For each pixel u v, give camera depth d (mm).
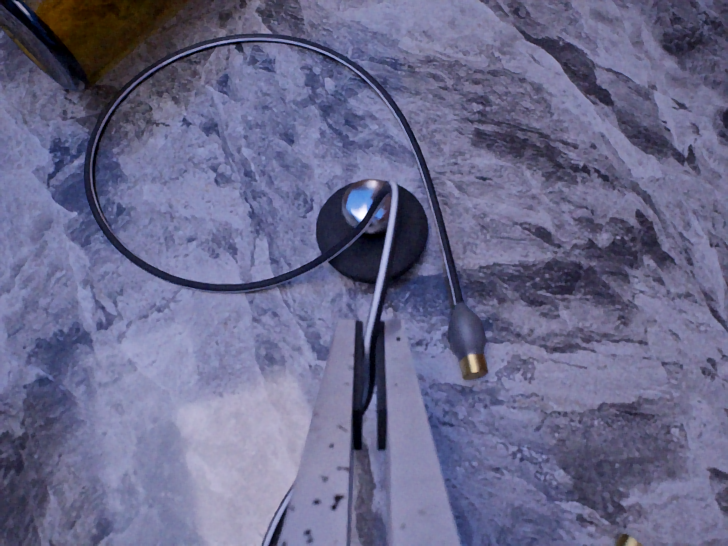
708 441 198
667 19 272
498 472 196
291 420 204
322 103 258
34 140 255
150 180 245
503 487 194
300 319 219
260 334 217
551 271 224
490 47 268
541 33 270
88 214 239
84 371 213
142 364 214
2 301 225
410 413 126
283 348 215
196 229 235
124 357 215
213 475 198
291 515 103
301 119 255
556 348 212
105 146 252
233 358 214
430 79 262
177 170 247
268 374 211
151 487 197
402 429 121
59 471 200
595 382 206
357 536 189
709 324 214
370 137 250
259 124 255
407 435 120
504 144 247
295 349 214
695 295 218
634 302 218
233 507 194
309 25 277
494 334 214
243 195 241
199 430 204
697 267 222
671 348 210
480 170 242
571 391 205
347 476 111
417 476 111
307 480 110
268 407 206
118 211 239
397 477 110
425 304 220
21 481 199
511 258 226
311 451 116
